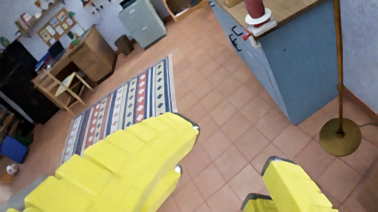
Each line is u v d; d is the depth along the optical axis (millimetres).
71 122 2308
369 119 1204
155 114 1846
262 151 1290
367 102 1169
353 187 958
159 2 3244
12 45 1893
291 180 94
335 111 1329
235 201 1095
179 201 1171
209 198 1145
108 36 3054
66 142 2010
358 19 865
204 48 2392
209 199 1140
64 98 2494
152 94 2087
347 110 1303
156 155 64
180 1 3404
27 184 1629
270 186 98
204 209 1098
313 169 1107
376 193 482
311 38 948
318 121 1320
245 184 1159
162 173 67
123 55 3180
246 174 1205
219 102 1712
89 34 2543
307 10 819
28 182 1653
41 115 2543
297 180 95
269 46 854
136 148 59
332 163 1095
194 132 98
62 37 2574
